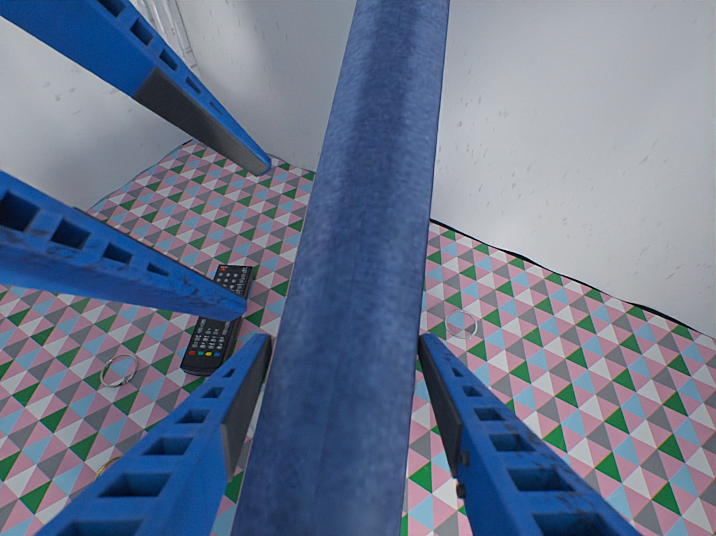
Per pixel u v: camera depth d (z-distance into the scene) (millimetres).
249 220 627
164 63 104
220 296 92
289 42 530
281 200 656
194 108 111
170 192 668
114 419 434
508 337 498
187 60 641
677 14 311
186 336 498
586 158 430
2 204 65
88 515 51
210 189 673
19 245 61
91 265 69
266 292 540
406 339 100
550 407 443
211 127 117
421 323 510
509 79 413
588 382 461
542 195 492
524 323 510
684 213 410
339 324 99
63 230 71
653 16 321
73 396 450
